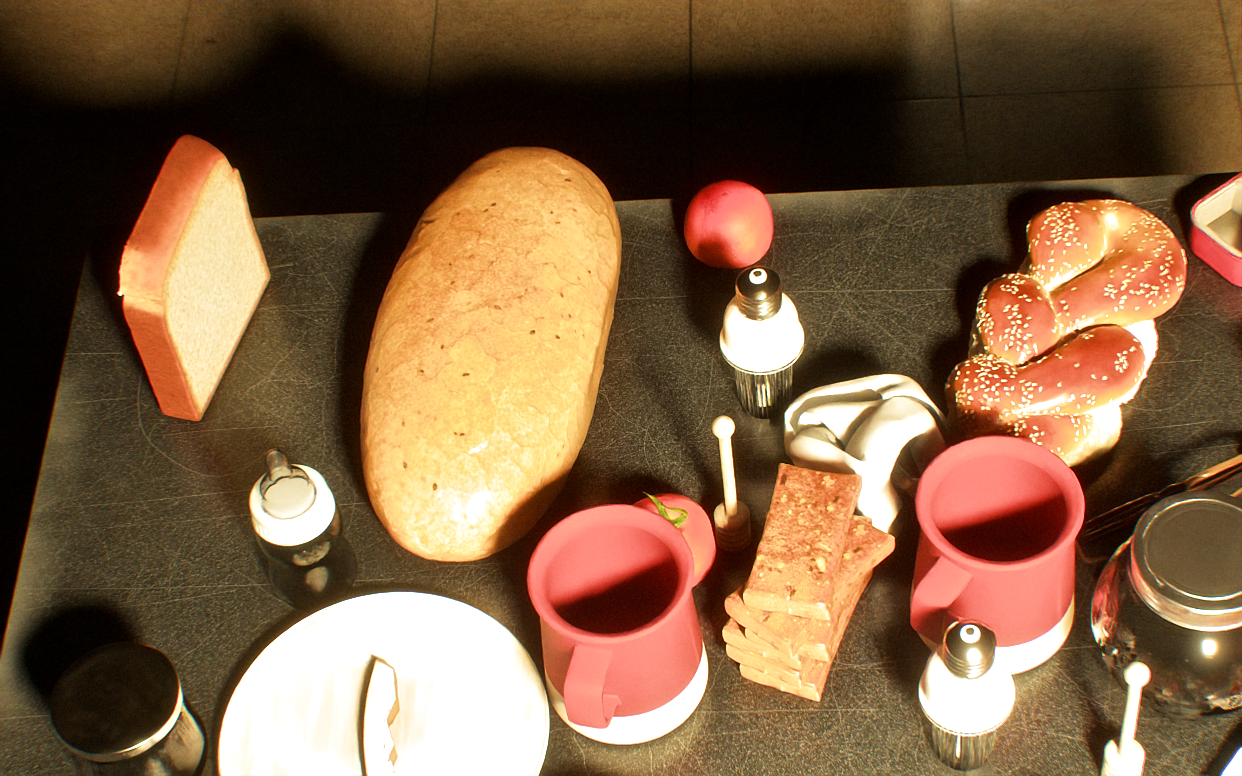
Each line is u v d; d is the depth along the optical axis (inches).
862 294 56.19
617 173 99.67
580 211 54.47
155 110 104.48
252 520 49.92
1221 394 53.43
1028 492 48.91
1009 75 101.37
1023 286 53.37
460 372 51.20
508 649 49.98
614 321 56.31
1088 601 50.27
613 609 50.72
